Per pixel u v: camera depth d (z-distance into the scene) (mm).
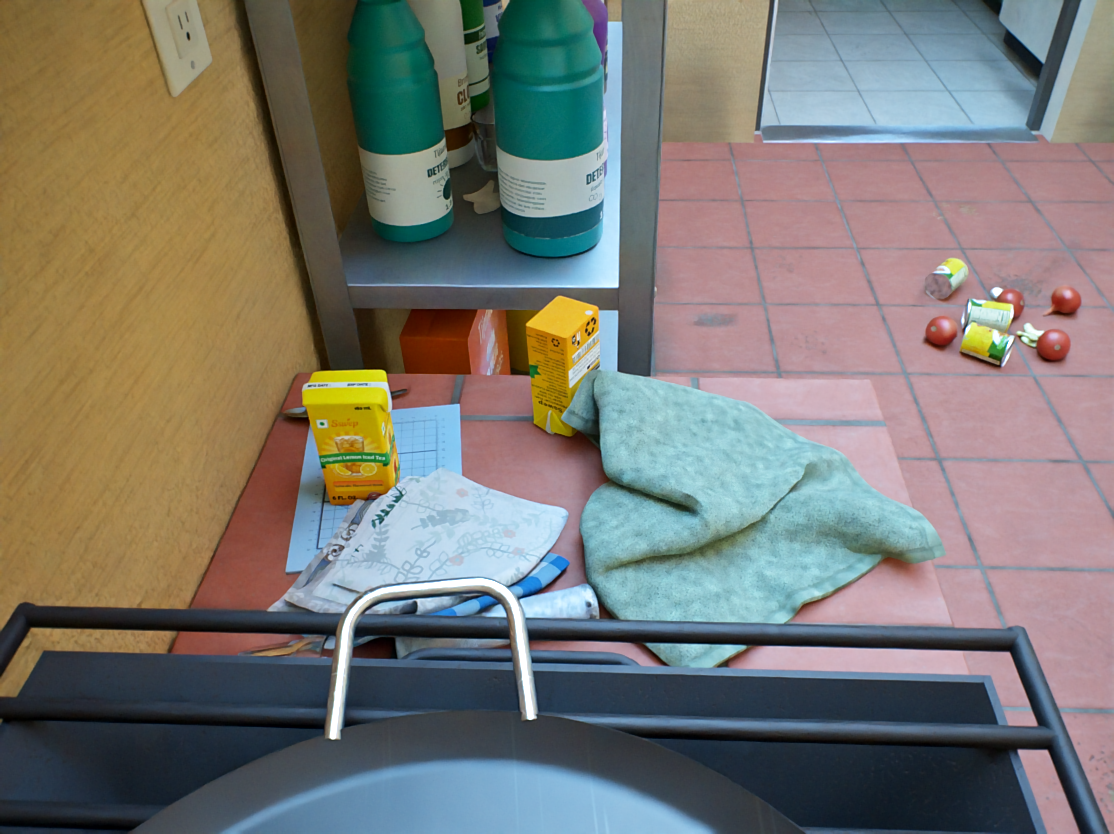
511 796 265
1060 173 2971
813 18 4284
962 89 3556
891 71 3723
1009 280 2471
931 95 3514
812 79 3668
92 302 528
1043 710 289
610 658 357
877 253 2594
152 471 599
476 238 935
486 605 599
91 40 523
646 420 716
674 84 3083
